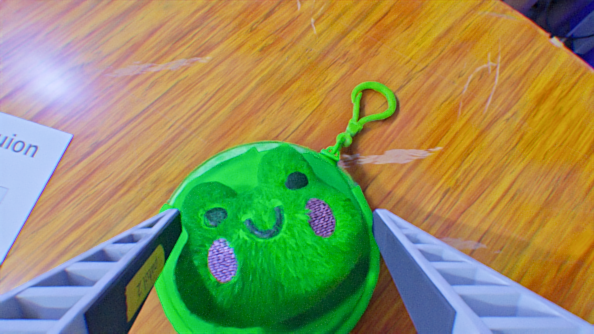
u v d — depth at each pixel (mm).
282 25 211
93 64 201
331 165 156
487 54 206
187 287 119
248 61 203
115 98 195
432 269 90
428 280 87
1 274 165
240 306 115
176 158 184
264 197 128
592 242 172
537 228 174
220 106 194
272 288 115
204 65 202
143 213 175
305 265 118
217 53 205
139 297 97
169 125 190
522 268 168
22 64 201
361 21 213
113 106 193
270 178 132
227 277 118
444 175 182
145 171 181
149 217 174
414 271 96
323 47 206
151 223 123
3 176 179
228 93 196
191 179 154
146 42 206
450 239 172
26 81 198
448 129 191
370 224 149
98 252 99
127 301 89
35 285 81
